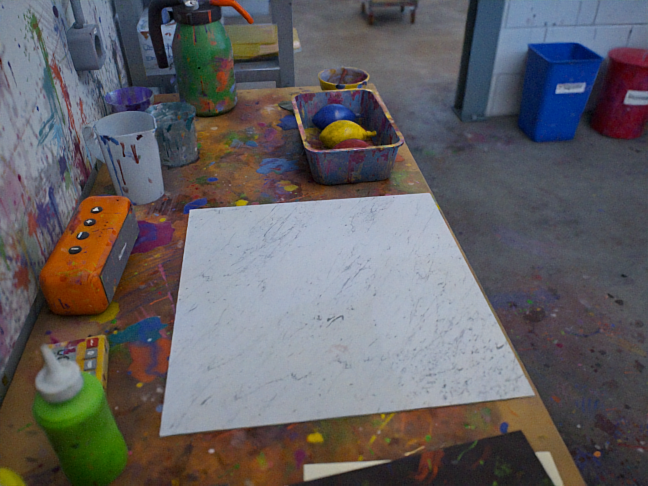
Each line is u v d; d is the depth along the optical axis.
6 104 0.658
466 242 2.221
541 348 1.761
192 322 0.675
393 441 0.543
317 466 0.518
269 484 0.508
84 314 0.676
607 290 1.982
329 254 0.783
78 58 0.903
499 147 2.890
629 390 1.624
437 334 0.656
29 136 0.717
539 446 0.537
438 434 0.549
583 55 2.837
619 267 2.087
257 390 0.592
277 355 0.632
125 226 0.749
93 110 1.000
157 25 1.104
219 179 0.959
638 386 1.636
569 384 1.645
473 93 3.084
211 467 0.522
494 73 3.028
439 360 0.624
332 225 0.840
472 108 3.139
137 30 1.284
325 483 0.502
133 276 0.750
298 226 0.839
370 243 0.803
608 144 2.915
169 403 0.579
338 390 0.591
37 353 0.638
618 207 2.422
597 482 1.393
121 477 0.514
